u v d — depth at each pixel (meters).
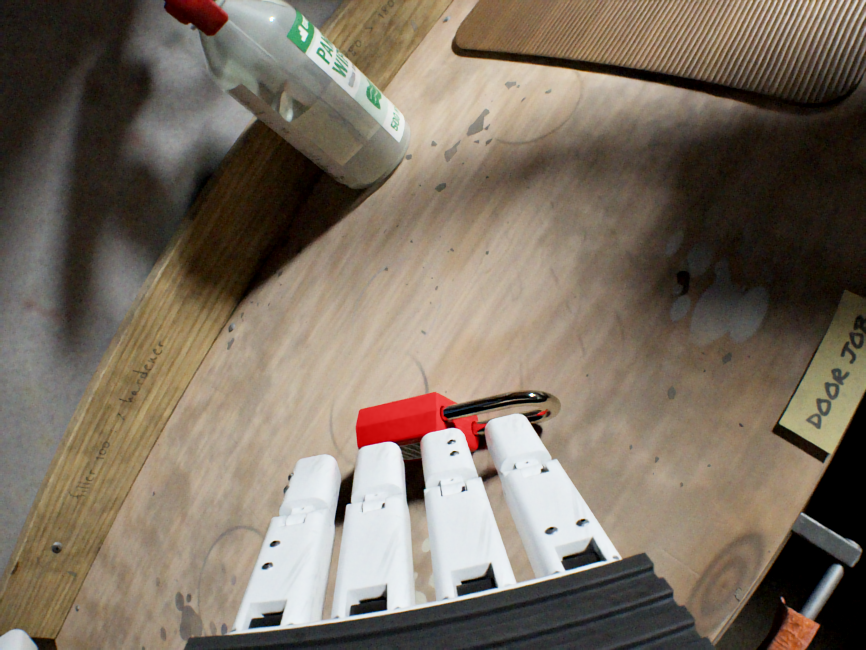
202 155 0.381
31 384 0.359
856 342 0.174
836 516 0.800
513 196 0.306
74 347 0.372
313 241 0.400
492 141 0.333
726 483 0.189
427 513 0.127
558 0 0.347
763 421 0.189
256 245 0.417
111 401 0.388
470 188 0.328
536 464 0.140
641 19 0.297
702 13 0.271
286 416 0.344
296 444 0.329
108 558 0.411
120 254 0.371
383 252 0.350
